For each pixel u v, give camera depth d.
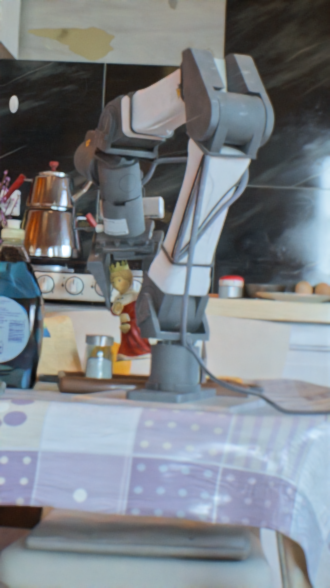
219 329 2.818
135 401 1.786
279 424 1.632
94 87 4.210
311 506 1.616
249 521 1.592
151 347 1.874
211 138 1.783
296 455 1.616
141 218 2.064
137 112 1.971
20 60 4.250
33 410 1.661
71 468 1.635
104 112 2.030
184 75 1.832
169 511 1.612
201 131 1.783
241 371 2.761
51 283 3.612
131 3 4.220
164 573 2.280
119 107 2.007
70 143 4.205
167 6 4.204
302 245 4.081
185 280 1.721
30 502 1.635
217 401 1.843
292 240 4.086
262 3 4.163
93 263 2.058
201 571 2.272
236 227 4.113
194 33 4.185
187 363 1.849
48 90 4.229
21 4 4.268
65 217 3.713
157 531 2.406
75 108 4.213
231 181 1.817
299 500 1.598
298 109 4.119
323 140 4.100
